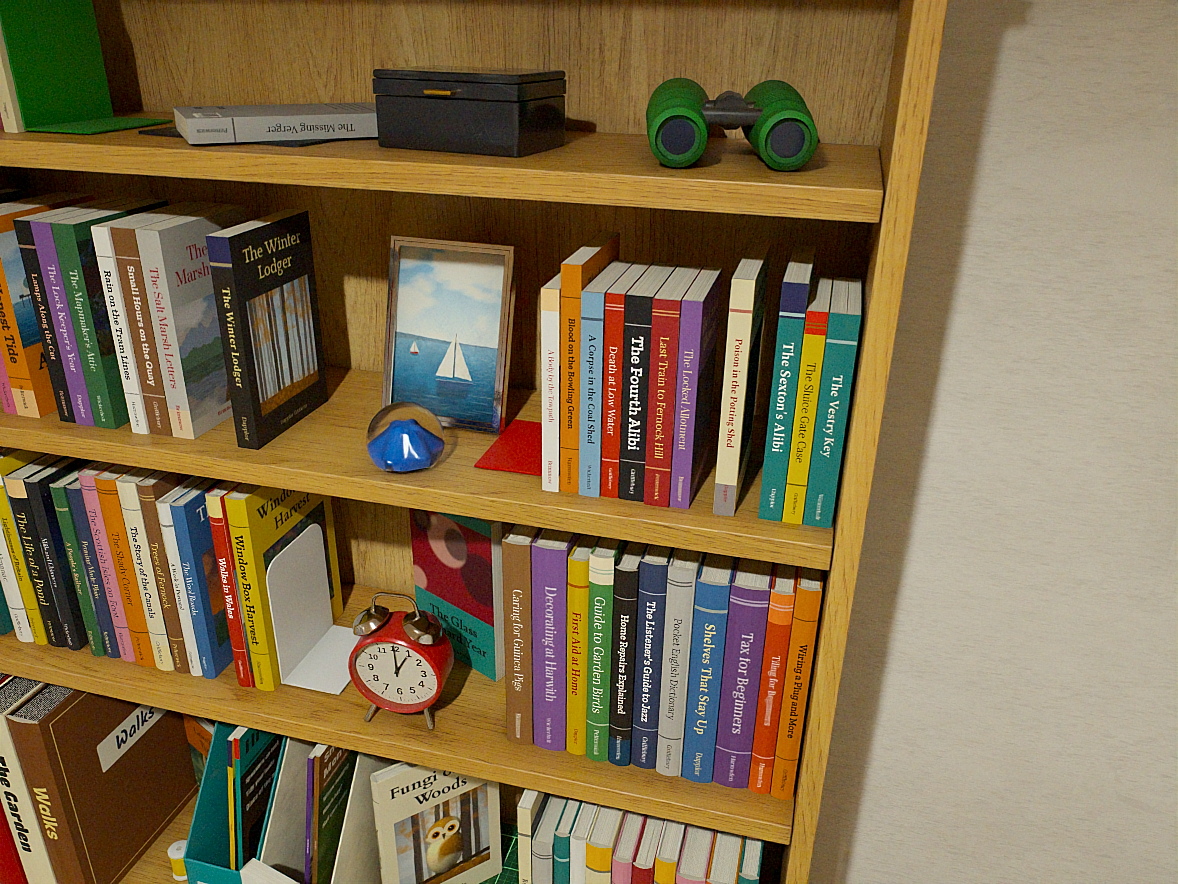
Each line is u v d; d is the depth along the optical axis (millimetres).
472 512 799
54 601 1042
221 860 1169
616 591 834
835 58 814
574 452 783
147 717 1206
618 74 866
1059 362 894
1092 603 982
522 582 857
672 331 715
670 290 729
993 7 793
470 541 974
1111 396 894
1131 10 768
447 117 727
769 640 814
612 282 748
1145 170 811
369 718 963
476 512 798
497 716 975
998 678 1046
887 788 1146
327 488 829
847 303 721
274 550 973
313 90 949
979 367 915
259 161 719
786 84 754
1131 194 822
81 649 1065
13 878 1164
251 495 920
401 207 975
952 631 1038
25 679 1101
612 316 726
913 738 1107
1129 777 1053
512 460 847
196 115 758
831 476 732
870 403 664
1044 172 833
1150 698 1008
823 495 740
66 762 1077
